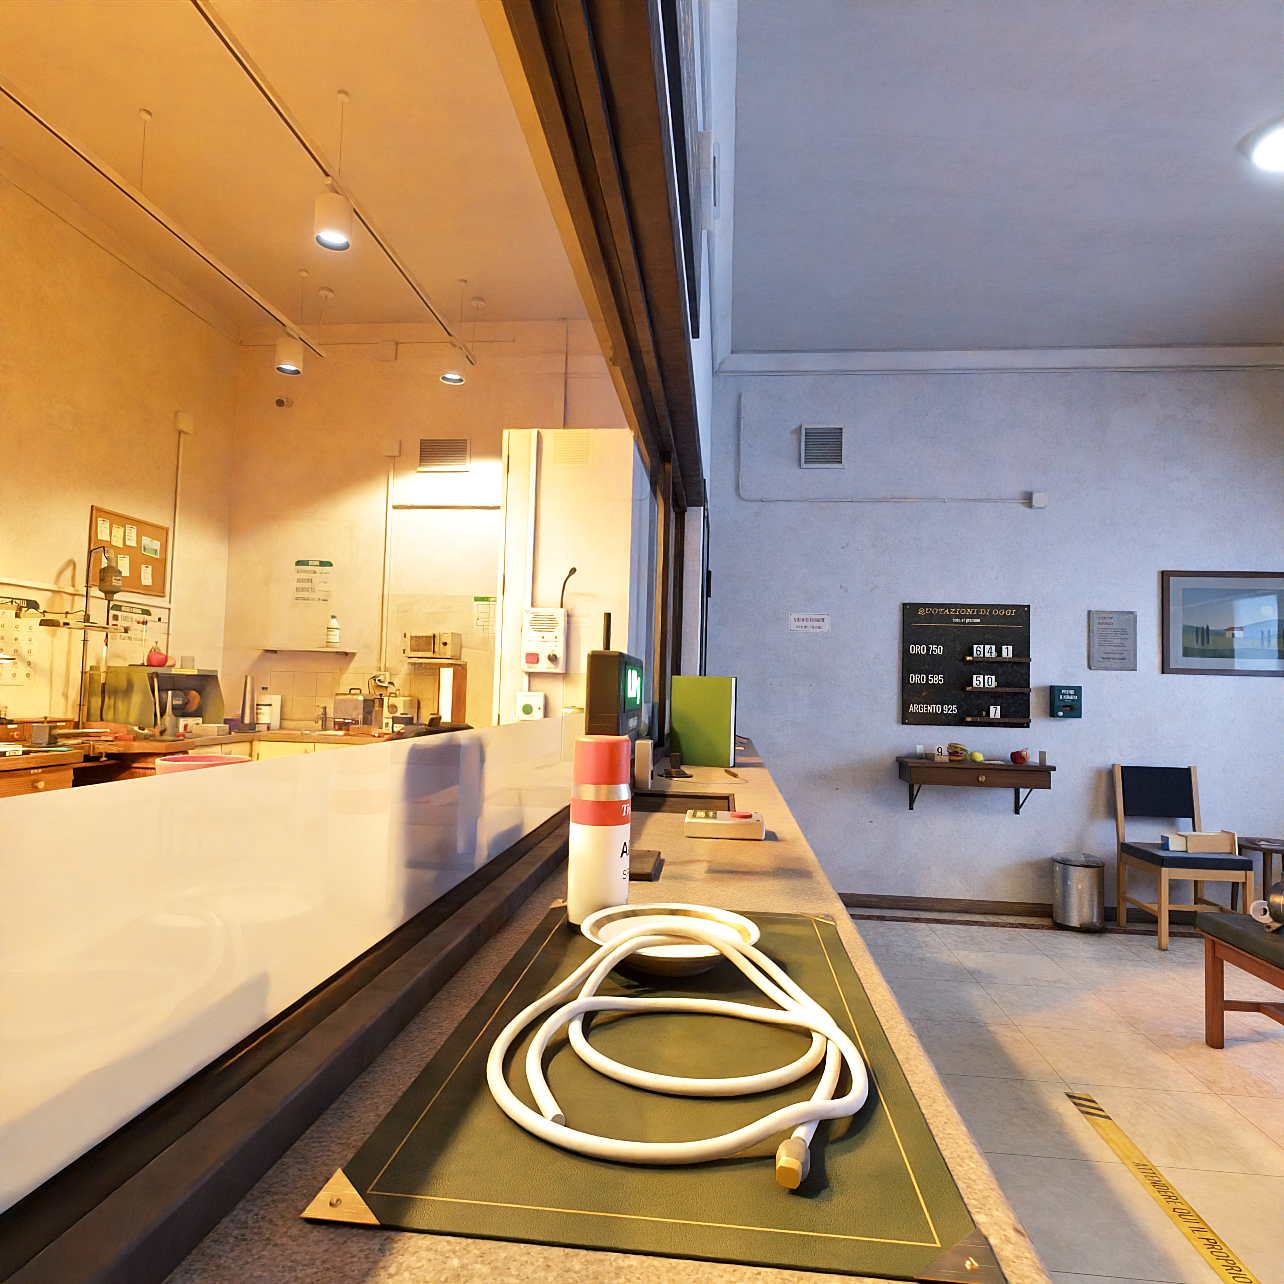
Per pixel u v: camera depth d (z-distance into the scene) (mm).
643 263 1500
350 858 509
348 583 5022
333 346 5112
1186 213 3300
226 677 5070
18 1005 270
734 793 1615
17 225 3559
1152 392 4604
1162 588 4533
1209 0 2300
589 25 952
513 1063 428
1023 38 2451
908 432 4728
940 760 4332
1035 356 4623
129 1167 300
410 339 5044
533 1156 344
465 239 4099
